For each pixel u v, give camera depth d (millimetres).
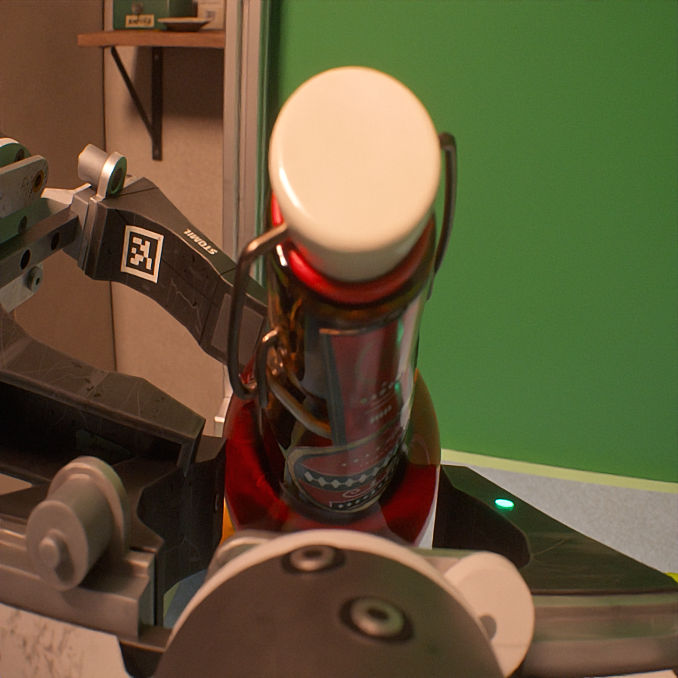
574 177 454
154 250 239
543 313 493
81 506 94
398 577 72
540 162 456
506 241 481
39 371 141
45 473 150
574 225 466
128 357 1658
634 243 460
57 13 1164
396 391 116
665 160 433
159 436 150
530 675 96
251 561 79
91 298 1485
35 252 203
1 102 1025
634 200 449
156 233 237
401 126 81
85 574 93
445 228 115
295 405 120
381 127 81
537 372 510
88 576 100
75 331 1419
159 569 109
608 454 521
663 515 474
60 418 155
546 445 530
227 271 231
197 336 237
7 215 191
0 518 108
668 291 465
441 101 456
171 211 249
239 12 434
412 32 444
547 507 483
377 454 134
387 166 79
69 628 93
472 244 487
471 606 84
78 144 1336
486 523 153
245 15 439
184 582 396
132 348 1647
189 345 1611
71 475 103
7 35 1007
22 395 152
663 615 103
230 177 474
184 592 389
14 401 154
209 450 171
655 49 409
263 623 61
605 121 435
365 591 67
